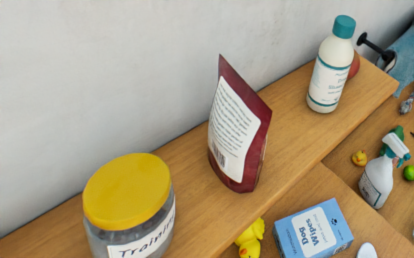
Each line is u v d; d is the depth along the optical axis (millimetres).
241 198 463
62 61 325
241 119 420
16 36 286
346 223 855
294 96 640
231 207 450
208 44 469
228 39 497
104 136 408
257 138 414
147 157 367
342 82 596
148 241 346
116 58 369
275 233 808
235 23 491
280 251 786
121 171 349
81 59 339
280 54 631
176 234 409
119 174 346
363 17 855
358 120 635
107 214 315
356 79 727
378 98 697
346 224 853
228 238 420
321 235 816
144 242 342
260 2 512
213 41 474
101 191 329
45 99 331
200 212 435
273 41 591
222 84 445
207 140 520
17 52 292
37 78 315
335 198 943
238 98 426
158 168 361
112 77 377
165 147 493
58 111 347
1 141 318
